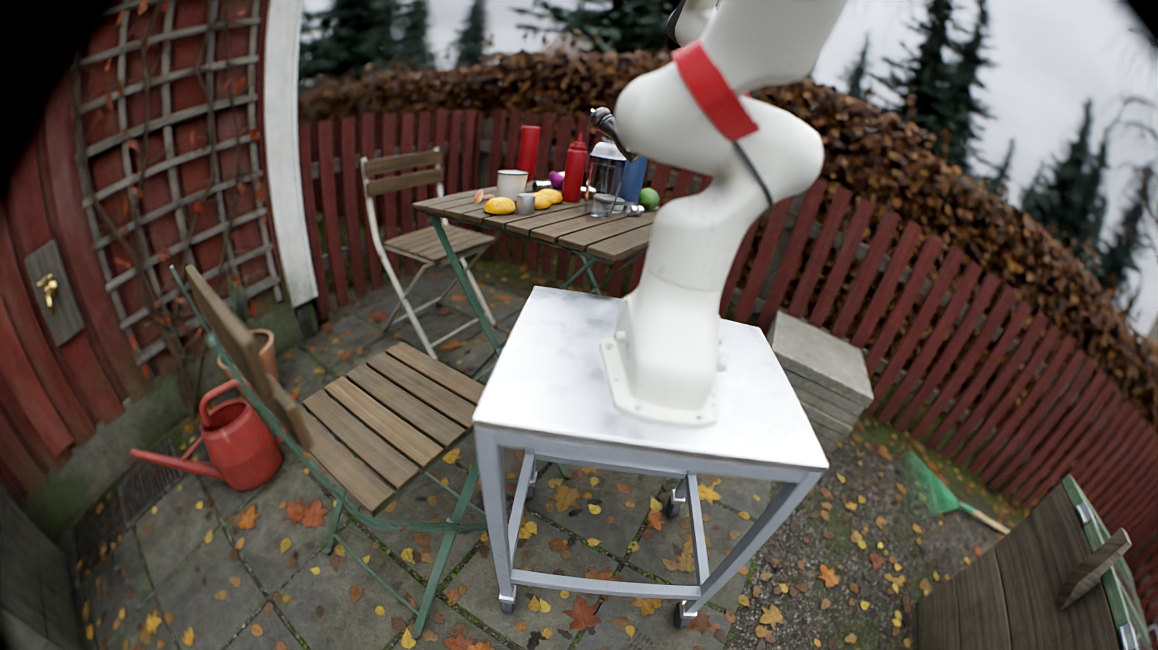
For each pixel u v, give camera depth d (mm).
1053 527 540
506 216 789
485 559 936
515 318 1848
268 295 1160
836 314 2080
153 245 570
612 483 1210
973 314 1201
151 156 400
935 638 815
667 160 368
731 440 472
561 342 564
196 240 721
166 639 426
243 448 782
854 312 1510
